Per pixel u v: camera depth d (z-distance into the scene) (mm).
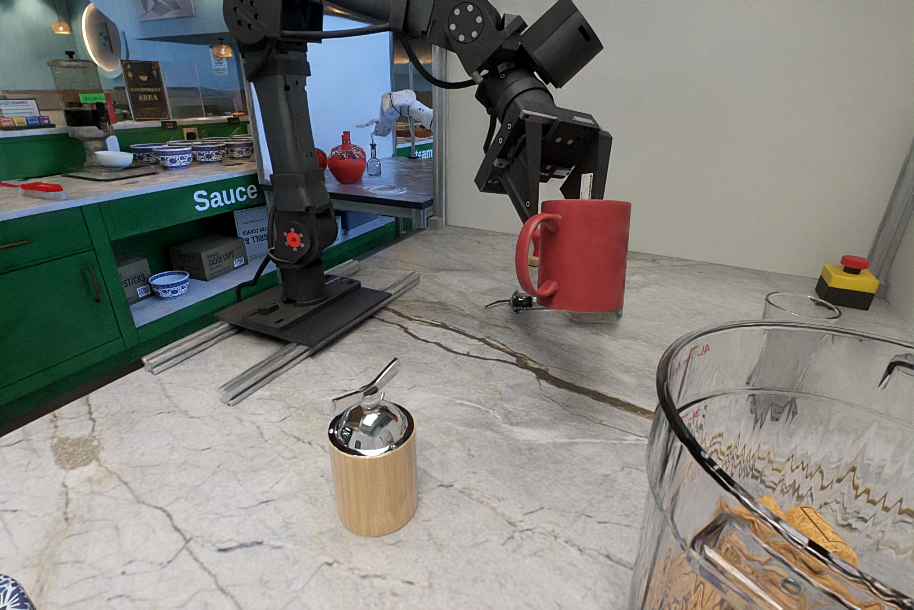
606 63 933
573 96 984
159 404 513
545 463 443
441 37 486
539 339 667
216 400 523
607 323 717
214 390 540
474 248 1049
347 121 2728
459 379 570
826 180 847
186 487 407
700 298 812
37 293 1576
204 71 9126
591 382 569
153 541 356
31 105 2072
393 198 1965
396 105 2104
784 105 834
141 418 491
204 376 566
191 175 2087
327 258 2948
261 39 517
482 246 1064
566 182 502
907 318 735
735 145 890
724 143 897
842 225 862
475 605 317
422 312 741
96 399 519
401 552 354
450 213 1217
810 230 887
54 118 2297
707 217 958
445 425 491
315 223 614
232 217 2832
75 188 1796
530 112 427
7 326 1515
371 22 2731
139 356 1976
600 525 379
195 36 7516
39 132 1984
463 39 474
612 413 514
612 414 512
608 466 440
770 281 894
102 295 1773
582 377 579
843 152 821
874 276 850
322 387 550
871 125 790
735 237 949
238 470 427
